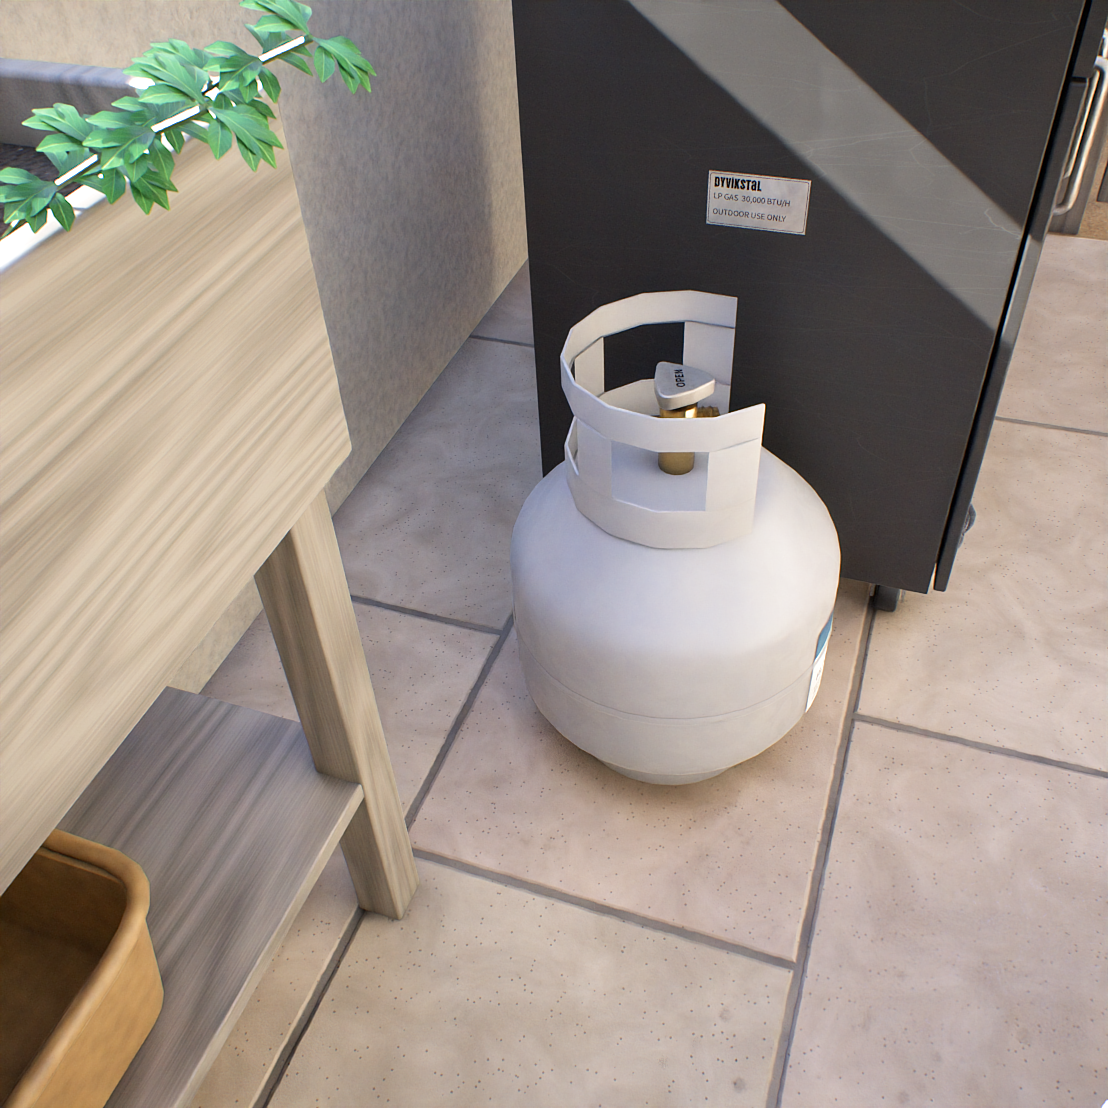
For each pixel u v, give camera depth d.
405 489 1.489
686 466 0.945
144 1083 0.705
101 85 0.551
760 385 1.095
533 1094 0.898
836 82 0.882
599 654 0.930
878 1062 0.905
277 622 0.758
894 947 0.978
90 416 0.460
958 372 1.013
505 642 1.272
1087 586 1.297
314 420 0.637
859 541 1.183
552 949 0.991
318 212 1.272
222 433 0.553
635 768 1.025
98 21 0.898
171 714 0.931
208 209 0.507
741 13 0.872
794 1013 0.938
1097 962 0.959
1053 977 0.951
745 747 1.006
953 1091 0.886
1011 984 0.948
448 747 1.164
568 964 0.980
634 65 0.928
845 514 1.166
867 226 0.951
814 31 0.862
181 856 0.828
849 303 1.004
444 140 1.547
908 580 1.196
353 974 0.982
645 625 0.908
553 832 1.081
